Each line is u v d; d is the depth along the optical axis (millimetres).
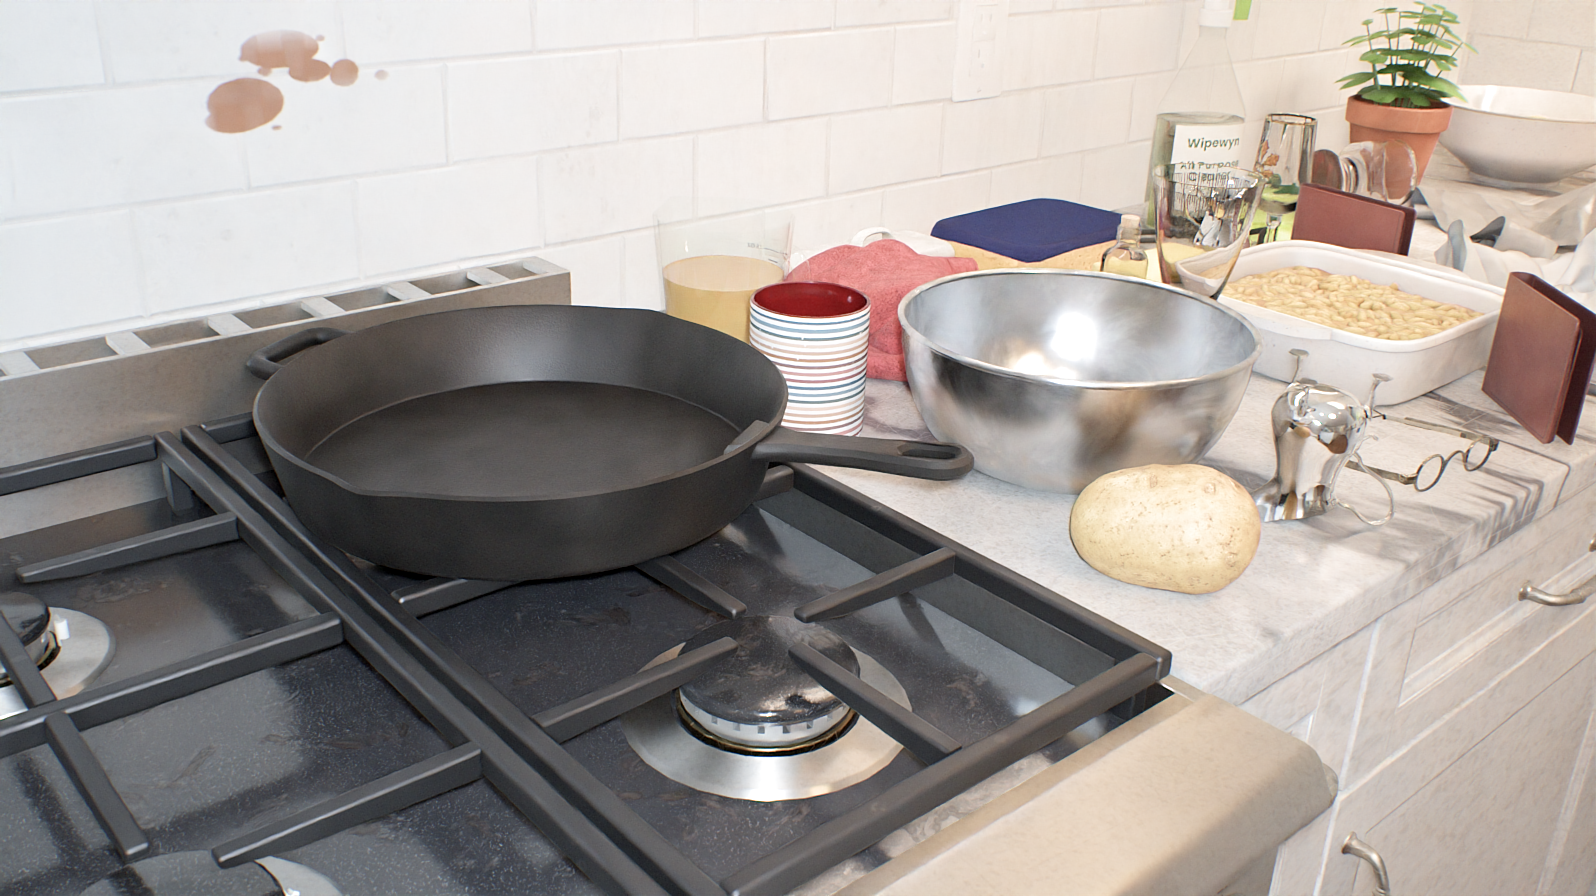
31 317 890
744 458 775
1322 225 1317
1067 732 655
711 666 684
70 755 592
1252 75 1709
